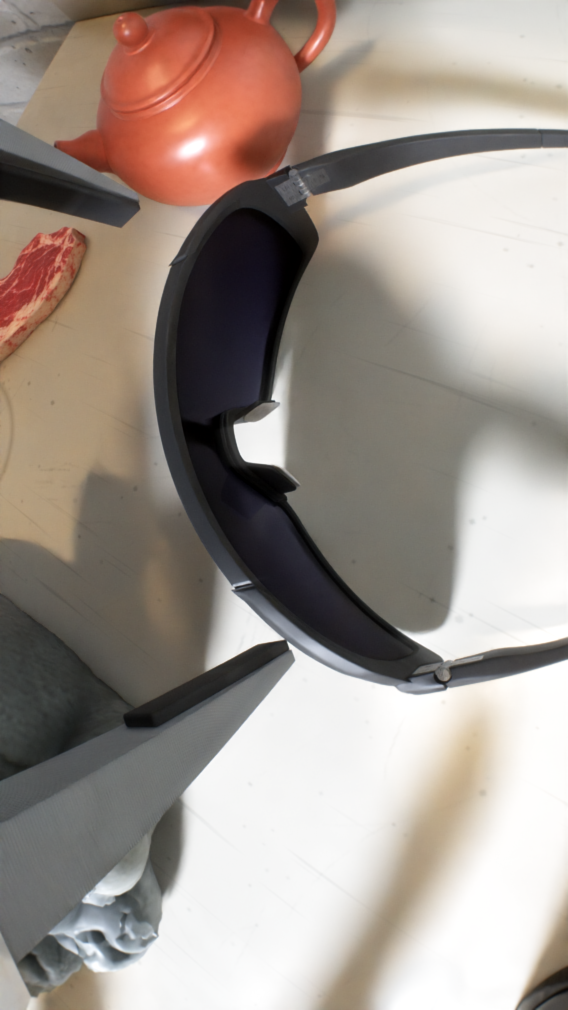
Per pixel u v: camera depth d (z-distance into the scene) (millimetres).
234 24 161
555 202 150
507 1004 113
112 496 219
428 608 152
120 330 233
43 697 164
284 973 148
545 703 131
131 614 204
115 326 235
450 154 151
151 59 158
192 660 188
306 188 158
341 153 149
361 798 150
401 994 129
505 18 166
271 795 164
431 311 166
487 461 151
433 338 165
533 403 147
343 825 151
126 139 177
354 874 146
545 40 157
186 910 170
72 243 247
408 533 159
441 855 135
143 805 61
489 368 155
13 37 387
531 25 160
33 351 261
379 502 165
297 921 151
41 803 52
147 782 62
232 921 161
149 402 218
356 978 137
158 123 168
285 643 93
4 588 243
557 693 130
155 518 206
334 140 195
